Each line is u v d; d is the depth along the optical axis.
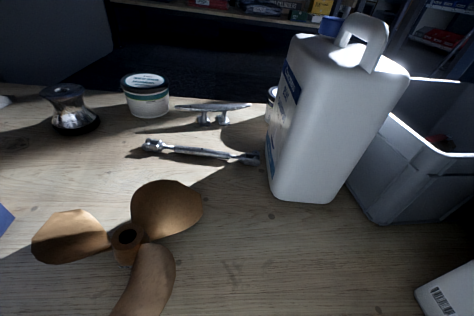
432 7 2.720
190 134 0.525
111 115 0.547
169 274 0.235
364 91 0.253
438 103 0.577
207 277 0.286
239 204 0.383
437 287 0.267
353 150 0.313
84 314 0.242
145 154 0.453
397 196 0.335
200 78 1.308
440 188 0.325
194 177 0.419
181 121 0.564
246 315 0.259
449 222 0.408
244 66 1.576
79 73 1.165
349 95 0.257
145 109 0.536
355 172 0.424
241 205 0.382
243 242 0.329
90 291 0.259
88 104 0.574
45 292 0.253
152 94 0.516
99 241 0.285
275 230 0.351
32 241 0.246
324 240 0.348
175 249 0.309
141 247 0.265
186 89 1.169
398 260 0.337
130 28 2.029
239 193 0.402
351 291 0.294
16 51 0.821
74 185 0.372
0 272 0.263
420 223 0.389
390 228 0.381
